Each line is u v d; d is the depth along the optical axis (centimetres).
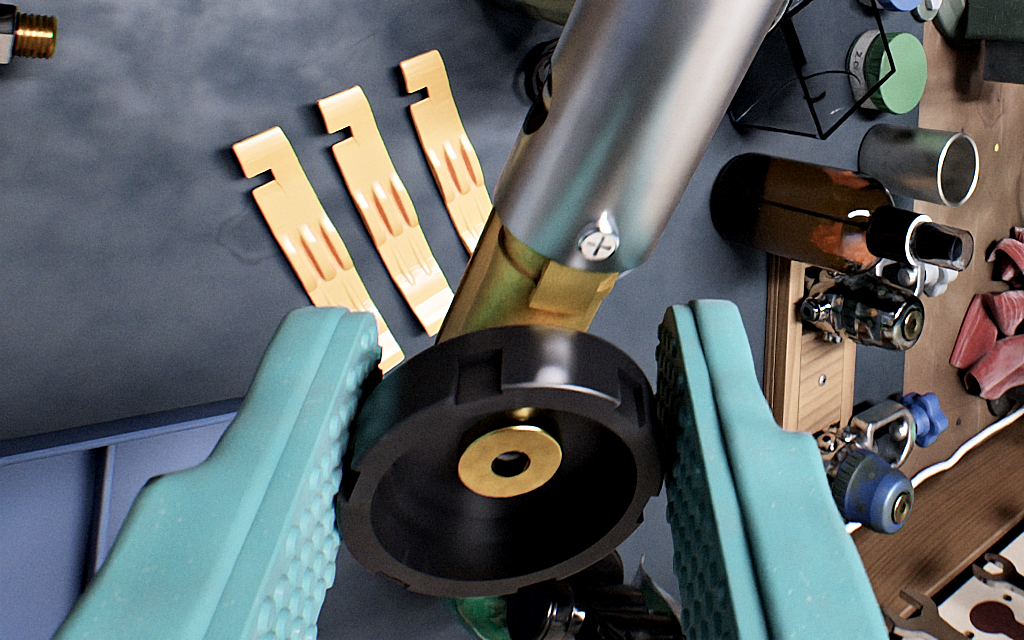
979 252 76.9
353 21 35.0
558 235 11.1
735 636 8.0
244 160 31.2
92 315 29.5
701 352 12.0
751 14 10.4
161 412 30.8
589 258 11.0
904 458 62.2
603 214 11.0
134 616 7.2
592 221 11.0
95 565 28.6
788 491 9.7
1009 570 55.3
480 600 31.8
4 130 27.4
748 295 54.2
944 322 73.3
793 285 54.2
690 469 10.4
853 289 53.1
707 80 10.6
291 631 8.8
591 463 12.2
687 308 13.1
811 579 8.6
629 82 10.3
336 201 35.1
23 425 28.4
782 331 54.5
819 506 9.6
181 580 7.6
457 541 11.8
